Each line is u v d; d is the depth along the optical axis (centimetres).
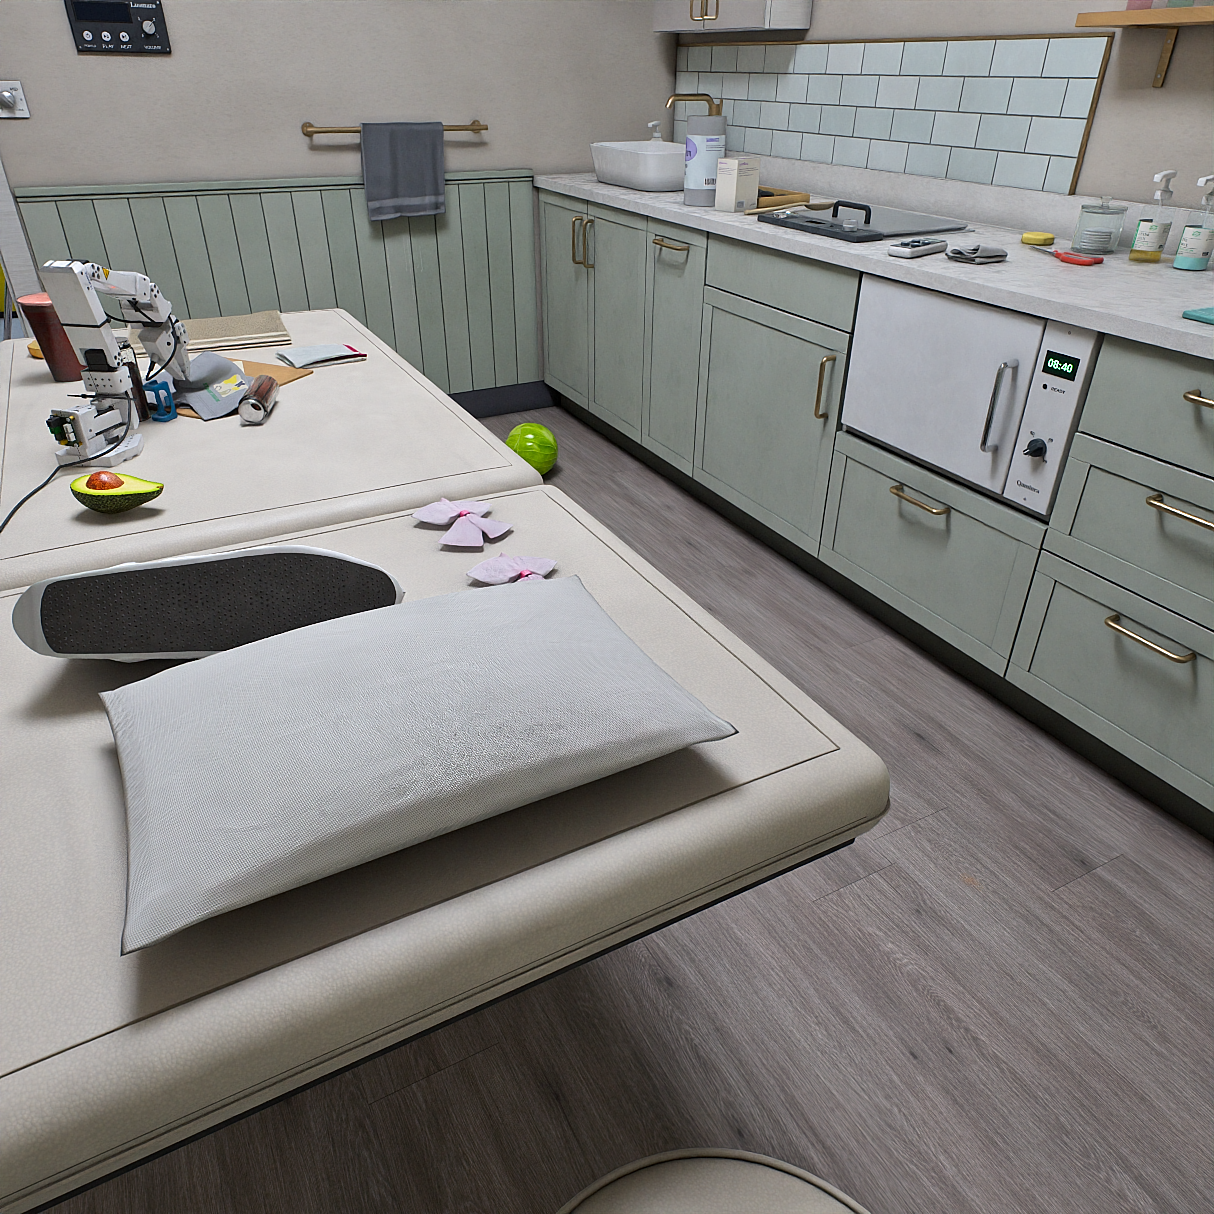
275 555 82.5
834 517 224.9
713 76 315.3
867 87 257.1
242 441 135.4
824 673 209.6
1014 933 147.3
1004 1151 117.9
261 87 275.7
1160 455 149.6
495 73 304.9
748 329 238.3
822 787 73.0
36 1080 51.2
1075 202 210.7
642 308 282.5
